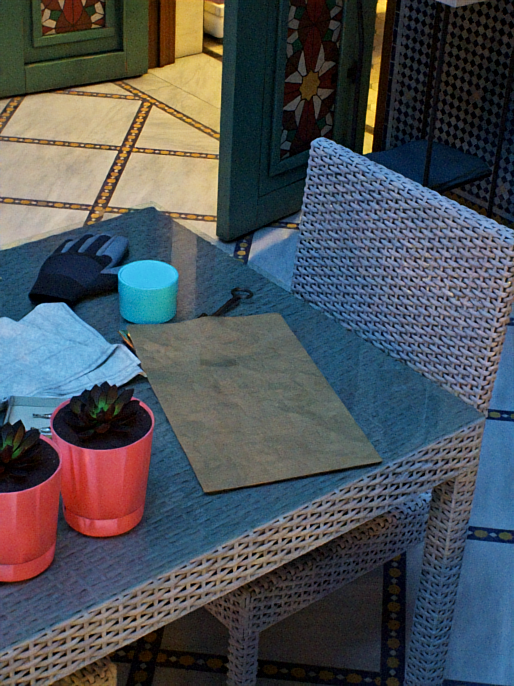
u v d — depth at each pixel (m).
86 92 4.835
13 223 3.928
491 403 3.244
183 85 4.941
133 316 2.003
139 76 4.997
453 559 1.975
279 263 3.800
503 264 2.051
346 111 4.056
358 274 2.303
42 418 1.762
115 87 4.891
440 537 1.955
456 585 2.022
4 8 4.571
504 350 3.458
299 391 1.872
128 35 4.871
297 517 1.678
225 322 2.012
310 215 2.361
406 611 2.609
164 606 1.580
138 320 2.003
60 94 4.806
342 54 3.909
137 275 2.011
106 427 1.513
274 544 1.696
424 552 1.993
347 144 4.125
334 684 2.436
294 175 3.986
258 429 1.789
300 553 1.711
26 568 1.508
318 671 2.462
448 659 2.504
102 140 4.475
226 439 1.766
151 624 1.581
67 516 1.596
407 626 2.573
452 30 3.791
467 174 3.595
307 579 2.047
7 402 1.781
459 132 3.889
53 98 4.770
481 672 2.480
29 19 4.661
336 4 3.815
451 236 2.119
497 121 3.763
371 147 4.539
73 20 4.750
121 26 4.856
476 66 3.762
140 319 2.001
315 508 1.688
